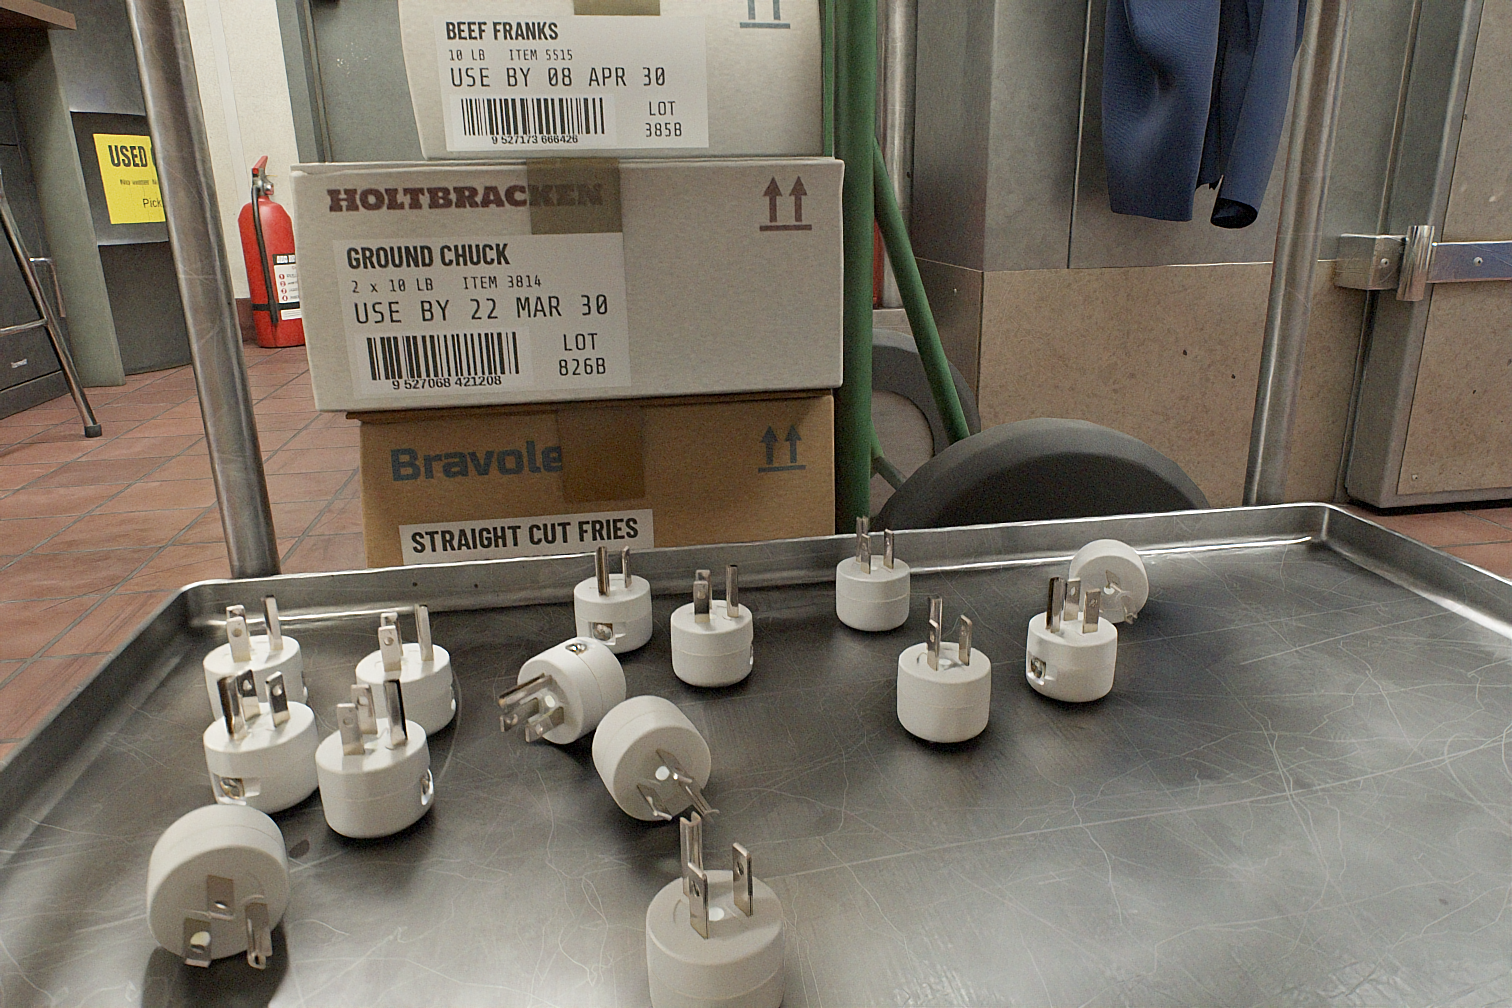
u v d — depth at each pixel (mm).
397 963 272
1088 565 465
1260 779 347
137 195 2343
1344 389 1239
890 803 338
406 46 564
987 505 606
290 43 2693
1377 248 1129
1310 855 308
